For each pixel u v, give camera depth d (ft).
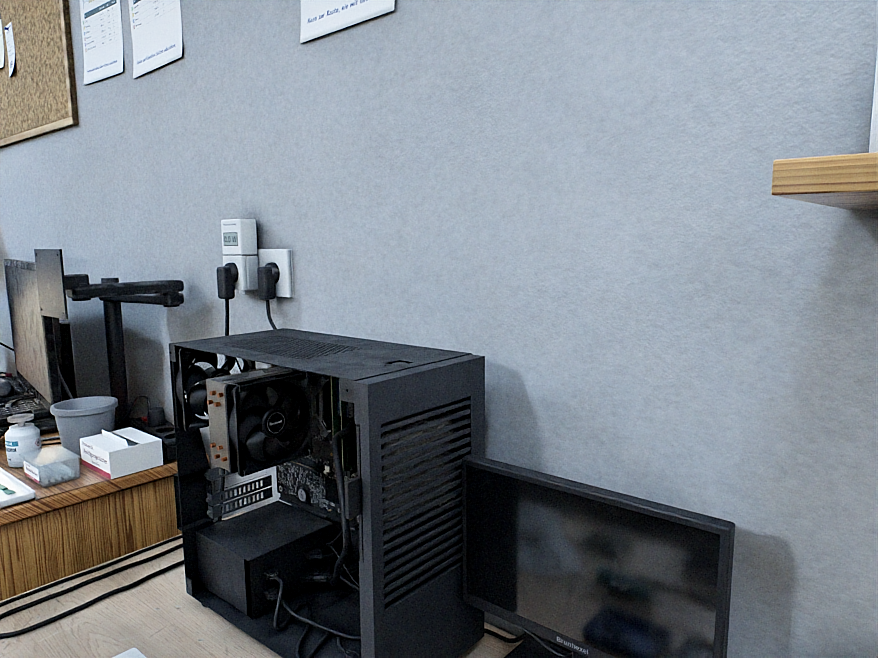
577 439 2.588
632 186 2.319
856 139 1.870
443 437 2.457
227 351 2.737
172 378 2.995
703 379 2.236
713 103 2.110
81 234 5.472
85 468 3.898
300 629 2.840
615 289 2.408
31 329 4.534
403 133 2.995
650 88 2.236
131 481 3.797
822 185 1.148
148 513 3.962
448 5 2.746
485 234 2.761
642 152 2.281
